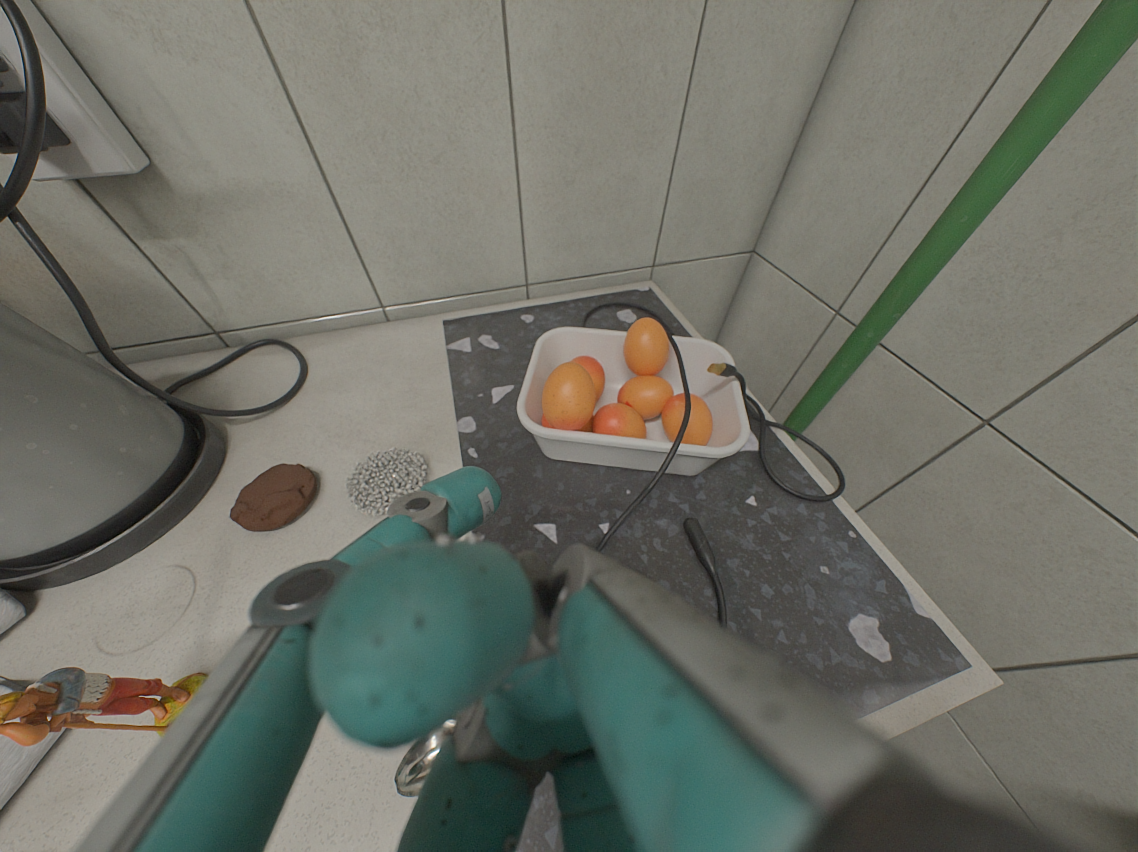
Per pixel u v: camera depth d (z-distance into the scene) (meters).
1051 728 0.349
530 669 0.066
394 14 0.292
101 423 0.259
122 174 0.315
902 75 0.349
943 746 0.456
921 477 0.413
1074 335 0.283
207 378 0.417
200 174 0.330
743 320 0.631
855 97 0.391
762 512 0.309
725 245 0.551
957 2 0.303
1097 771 0.324
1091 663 0.314
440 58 0.318
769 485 0.326
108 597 0.266
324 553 0.287
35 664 0.239
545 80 0.349
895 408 0.424
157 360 0.437
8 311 0.232
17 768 0.198
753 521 0.304
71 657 0.241
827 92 0.417
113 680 0.188
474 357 0.439
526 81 0.346
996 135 0.299
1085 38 0.175
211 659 0.241
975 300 0.335
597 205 0.452
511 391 0.402
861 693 0.229
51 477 0.239
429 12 0.296
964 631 0.405
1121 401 0.268
